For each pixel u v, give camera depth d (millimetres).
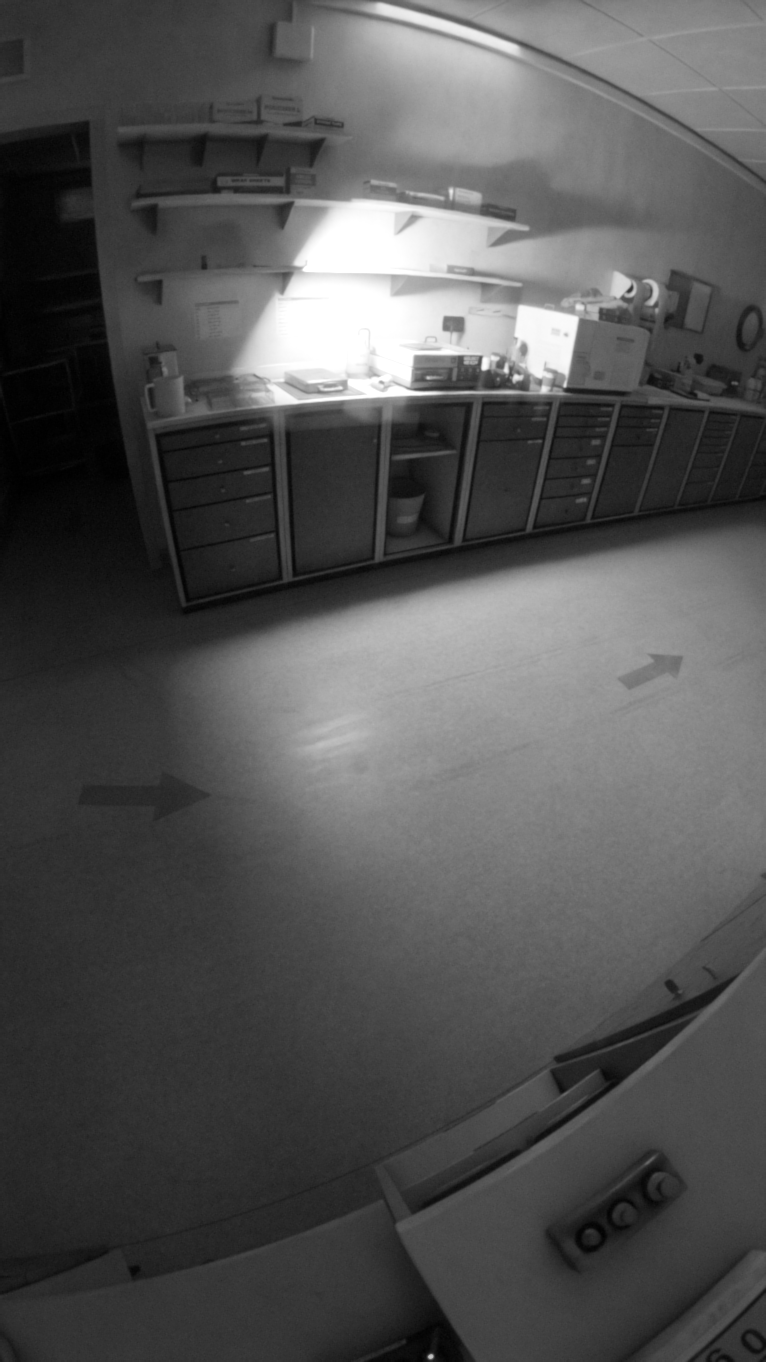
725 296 2967
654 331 2670
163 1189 713
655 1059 348
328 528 2249
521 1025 1066
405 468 2806
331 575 2497
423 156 1740
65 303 4068
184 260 1682
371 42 1292
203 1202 706
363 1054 1008
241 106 1249
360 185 1747
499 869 1407
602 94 1700
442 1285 208
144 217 1496
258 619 2241
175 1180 734
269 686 1930
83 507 3107
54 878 1262
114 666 1960
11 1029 919
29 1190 634
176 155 1381
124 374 1868
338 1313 252
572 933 1253
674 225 2423
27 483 3481
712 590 2700
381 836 1478
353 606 2348
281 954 1187
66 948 1115
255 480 1953
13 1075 833
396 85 1466
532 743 1780
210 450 1787
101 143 1222
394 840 1470
